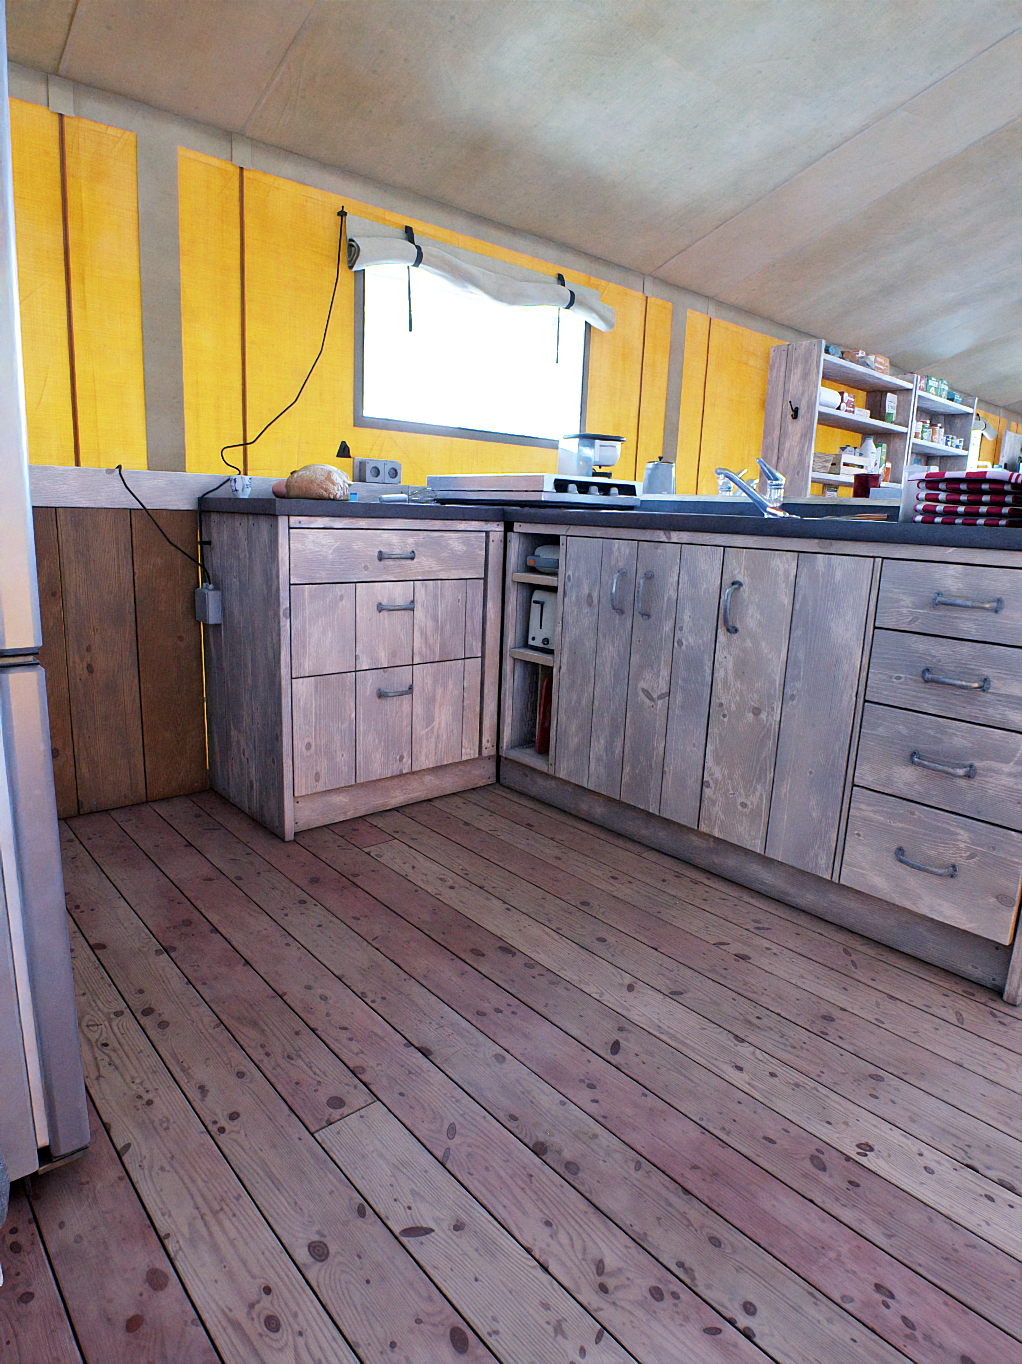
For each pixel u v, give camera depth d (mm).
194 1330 869
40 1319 868
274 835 2237
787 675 1825
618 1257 986
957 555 1523
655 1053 1381
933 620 1569
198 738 2507
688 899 1955
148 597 2328
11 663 901
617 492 2675
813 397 4086
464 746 2560
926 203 3323
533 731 2701
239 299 2424
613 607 2156
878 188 3180
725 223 3263
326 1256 971
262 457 2568
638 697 2167
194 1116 1189
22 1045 979
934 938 1678
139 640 2333
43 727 930
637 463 3771
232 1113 1200
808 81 2463
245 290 2431
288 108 2263
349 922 1783
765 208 3197
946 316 4559
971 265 3938
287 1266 954
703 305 3878
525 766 2623
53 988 989
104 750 2323
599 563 2221
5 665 895
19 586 887
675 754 2093
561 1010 1494
